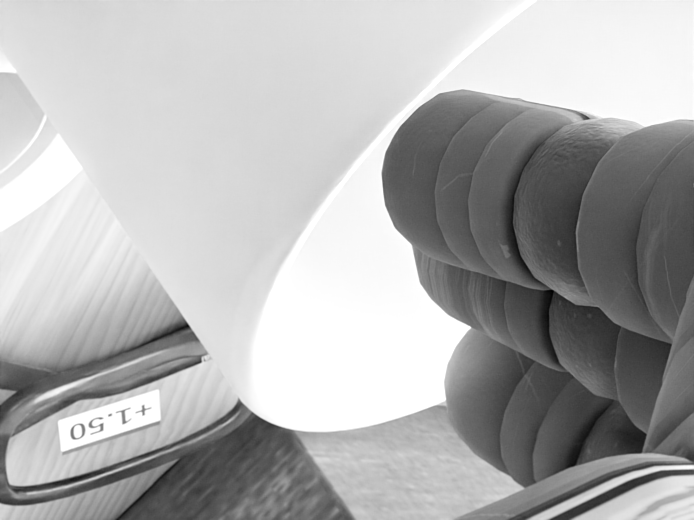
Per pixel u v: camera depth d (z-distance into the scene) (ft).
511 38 0.754
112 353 1.237
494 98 0.435
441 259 0.432
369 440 1.510
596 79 0.738
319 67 0.504
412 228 0.429
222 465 1.415
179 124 0.533
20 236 1.063
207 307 0.549
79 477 1.197
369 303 0.683
